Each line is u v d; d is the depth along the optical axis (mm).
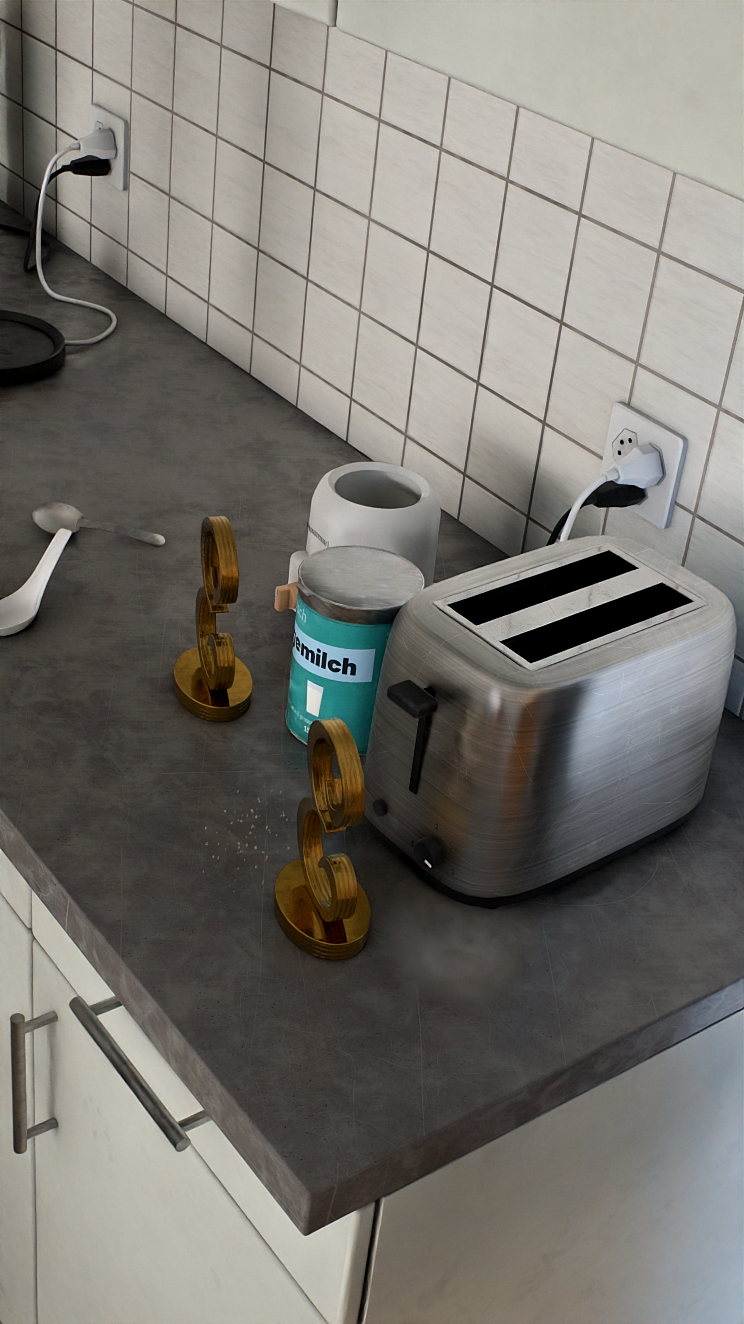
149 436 1803
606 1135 1170
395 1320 1118
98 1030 1200
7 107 2314
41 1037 1419
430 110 1583
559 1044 1099
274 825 1262
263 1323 1181
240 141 1861
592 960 1171
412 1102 1043
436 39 1033
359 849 1248
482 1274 1163
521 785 1141
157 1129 1253
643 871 1261
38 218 2073
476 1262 1148
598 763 1176
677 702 1207
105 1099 1329
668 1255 1350
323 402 1858
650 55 896
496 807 1149
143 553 1588
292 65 1745
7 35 2259
